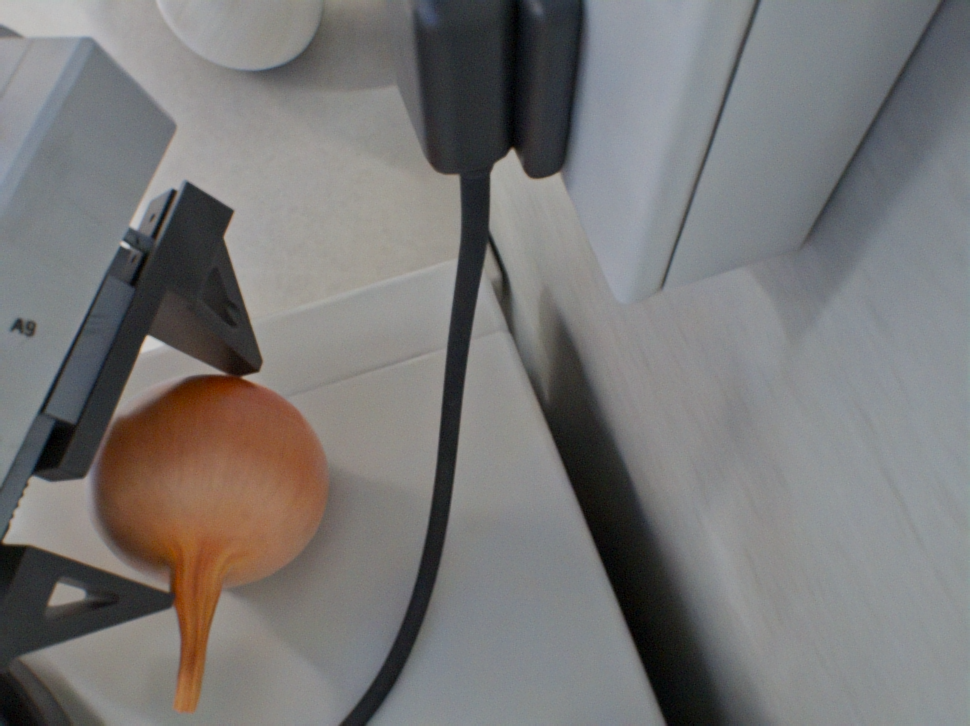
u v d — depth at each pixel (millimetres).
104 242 166
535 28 137
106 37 545
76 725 310
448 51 141
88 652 319
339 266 482
